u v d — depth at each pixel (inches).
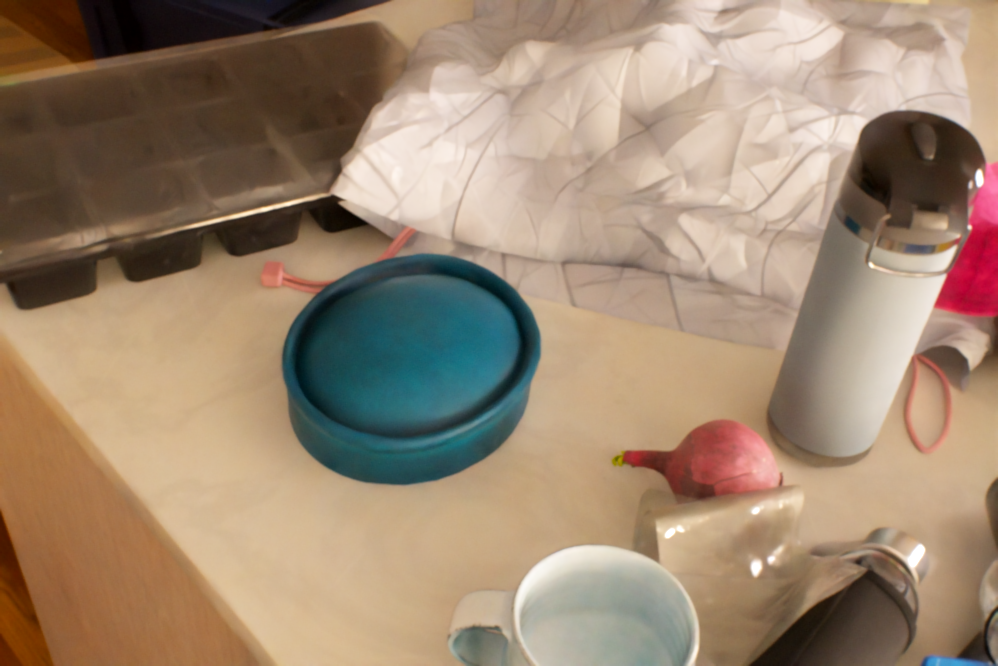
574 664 26.38
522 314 33.58
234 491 29.78
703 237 36.94
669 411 33.32
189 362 33.29
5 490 48.24
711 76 38.15
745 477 28.32
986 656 27.10
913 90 45.03
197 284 35.98
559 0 46.73
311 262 37.28
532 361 31.85
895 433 33.37
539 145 39.45
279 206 35.65
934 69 45.86
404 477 30.16
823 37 44.92
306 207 36.19
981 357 34.63
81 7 101.42
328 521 29.27
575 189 38.51
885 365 29.11
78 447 34.55
